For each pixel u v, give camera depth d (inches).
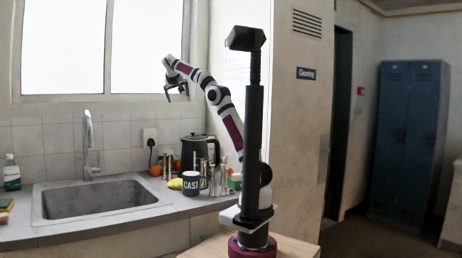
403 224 102.31
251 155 29.51
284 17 49.60
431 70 90.19
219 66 62.52
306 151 57.94
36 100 48.83
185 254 35.83
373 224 109.41
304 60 54.14
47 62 49.77
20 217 32.95
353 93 105.93
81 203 48.83
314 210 62.89
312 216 62.78
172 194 46.91
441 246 85.14
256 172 29.86
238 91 57.43
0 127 42.47
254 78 28.83
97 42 55.13
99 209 50.91
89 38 54.01
